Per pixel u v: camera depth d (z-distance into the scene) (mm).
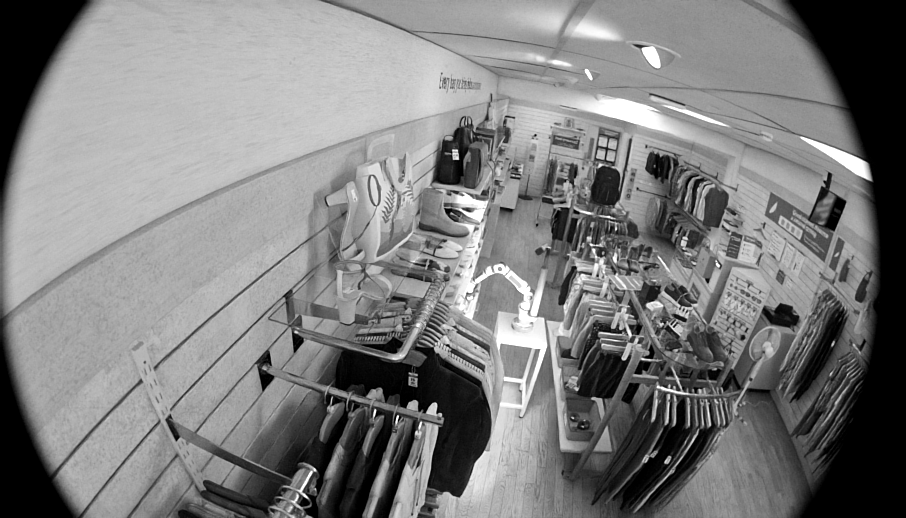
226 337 753
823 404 2107
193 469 625
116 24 310
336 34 938
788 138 1441
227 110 634
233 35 570
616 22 661
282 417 1053
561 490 2607
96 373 390
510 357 4091
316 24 827
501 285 5486
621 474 2203
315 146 1014
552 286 5550
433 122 2130
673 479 2017
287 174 860
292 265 998
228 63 589
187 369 630
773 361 3325
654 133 7547
